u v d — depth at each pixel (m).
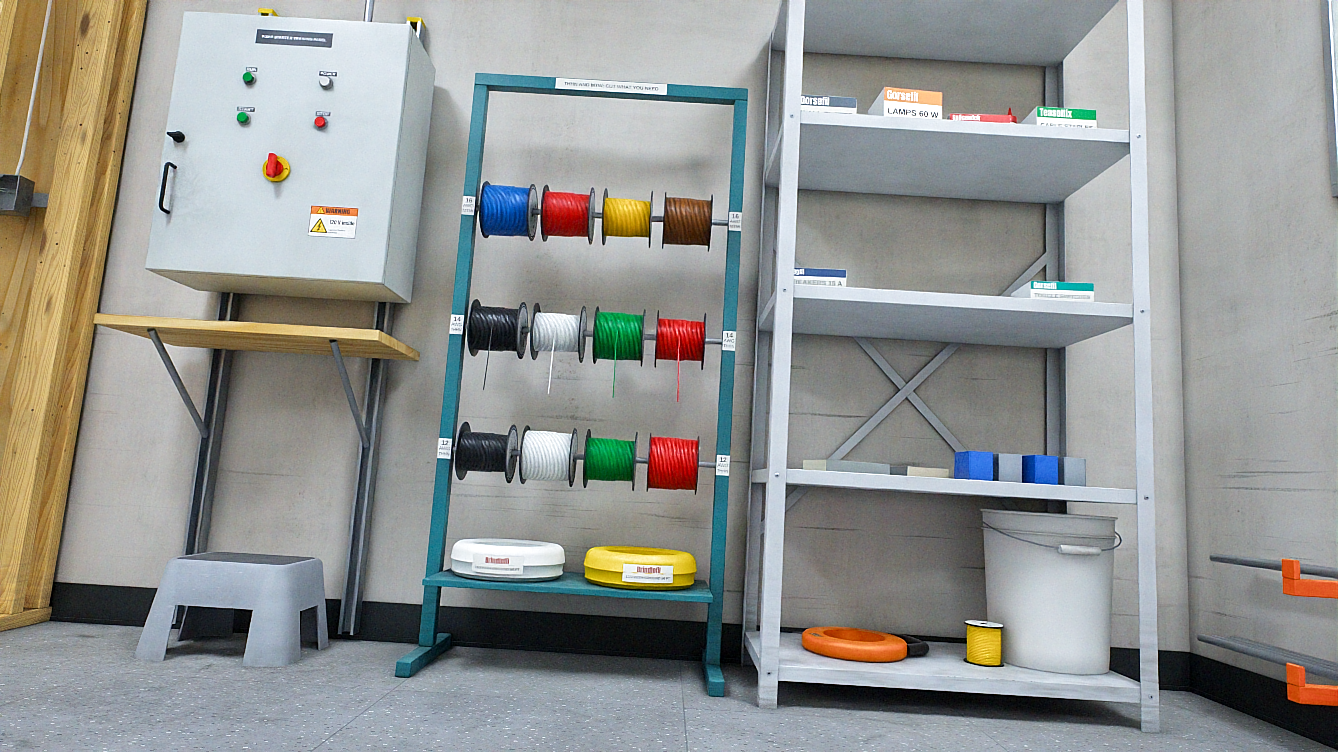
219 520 2.167
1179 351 2.241
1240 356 2.007
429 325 2.243
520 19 2.371
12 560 2.014
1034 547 1.853
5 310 2.230
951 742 1.538
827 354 2.236
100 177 2.244
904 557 2.161
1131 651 2.126
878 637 1.949
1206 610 2.075
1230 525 2.006
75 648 1.849
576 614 2.134
